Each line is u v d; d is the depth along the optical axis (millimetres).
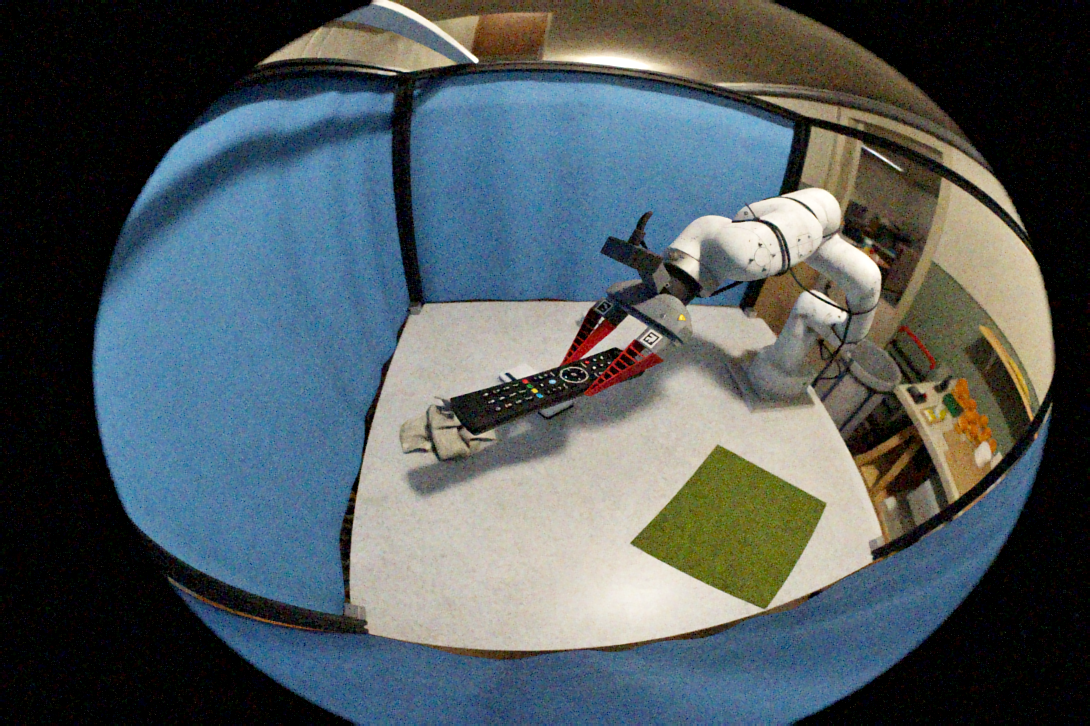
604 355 474
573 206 817
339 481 503
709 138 673
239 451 267
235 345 269
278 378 356
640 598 445
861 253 415
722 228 356
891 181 4180
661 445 682
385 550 465
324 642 164
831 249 443
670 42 1291
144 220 65
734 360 870
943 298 1111
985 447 623
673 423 725
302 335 414
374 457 601
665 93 574
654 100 593
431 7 478
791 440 701
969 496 254
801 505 572
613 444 677
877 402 1254
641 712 70
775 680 79
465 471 606
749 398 773
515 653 842
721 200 815
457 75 496
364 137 453
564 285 1000
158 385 140
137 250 75
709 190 793
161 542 69
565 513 562
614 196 804
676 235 898
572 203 811
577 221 848
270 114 171
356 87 325
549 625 401
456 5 530
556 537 526
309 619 219
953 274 992
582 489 600
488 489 584
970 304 906
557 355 854
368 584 407
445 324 915
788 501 581
